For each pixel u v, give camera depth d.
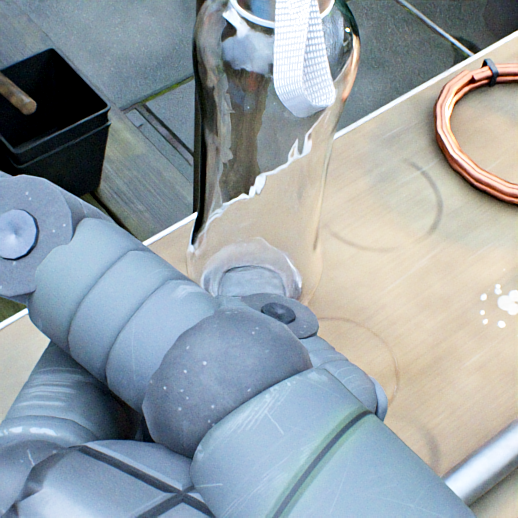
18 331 0.530
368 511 0.108
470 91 0.662
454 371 0.532
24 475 0.119
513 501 0.490
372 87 1.904
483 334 0.548
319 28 0.348
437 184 0.611
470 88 0.658
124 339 0.126
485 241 0.587
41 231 0.133
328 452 0.112
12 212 0.134
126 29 1.957
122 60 1.904
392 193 0.605
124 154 1.359
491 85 0.665
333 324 0.545
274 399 0.117
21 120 1.296
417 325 0.548
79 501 0.113
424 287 0.564
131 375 0.126
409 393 0.523
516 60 0.684
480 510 0.486
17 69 1.243
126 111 1.831
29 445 0.124
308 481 0.110
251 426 0.115
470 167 0.605
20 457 0.122
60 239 0.132
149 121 1.820
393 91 1.901
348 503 0.108
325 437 0.114
